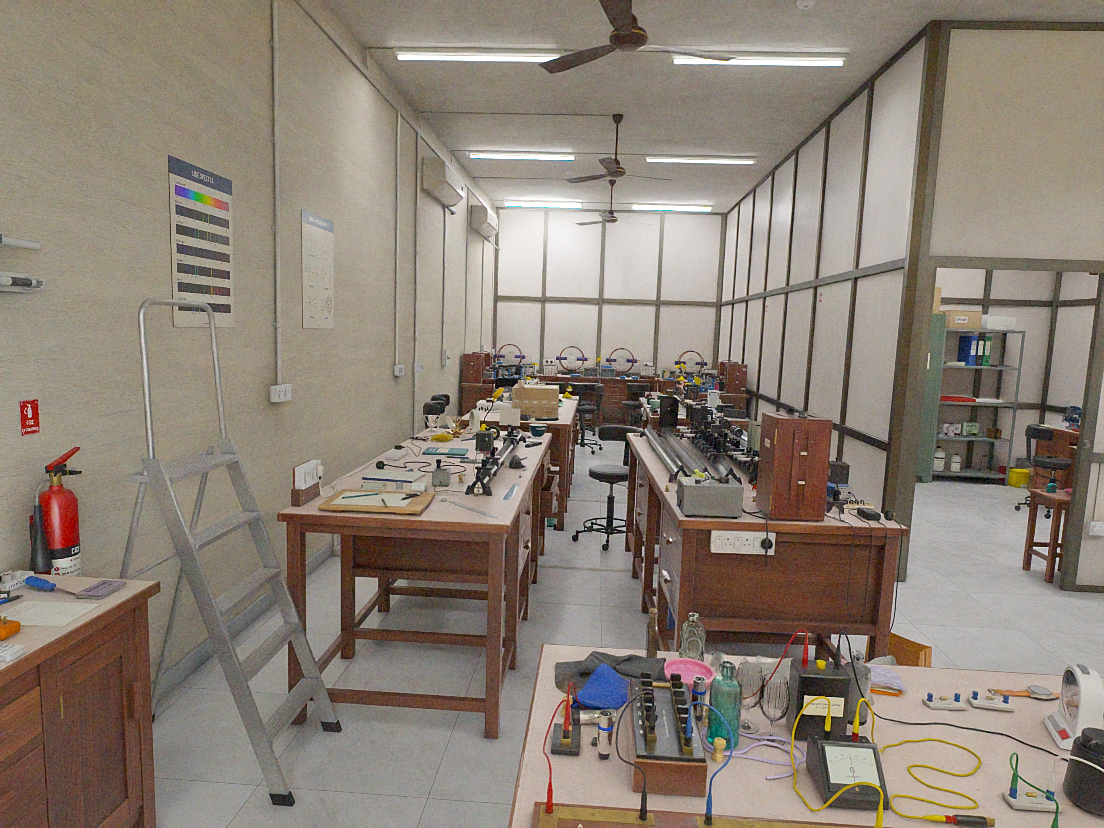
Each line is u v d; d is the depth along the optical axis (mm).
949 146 4438
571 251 11619
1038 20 4285
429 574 3319
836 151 6099
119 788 2023
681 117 6465
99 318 2522
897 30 4496
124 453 2687
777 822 1155
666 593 3208
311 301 4358
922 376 4591
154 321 2834
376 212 5538
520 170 8869
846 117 5879
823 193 6370
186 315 3047
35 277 2228
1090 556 4688
